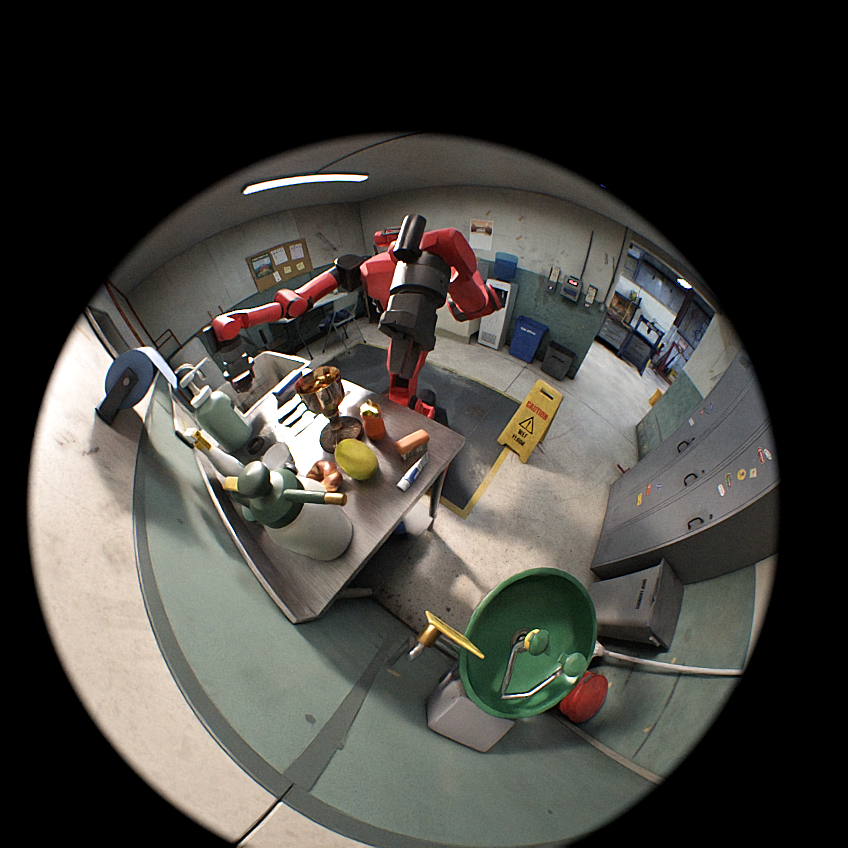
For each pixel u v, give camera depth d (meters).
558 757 0.204
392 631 0.794
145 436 0.240
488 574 1.242
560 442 1.590
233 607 0.230
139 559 0.111
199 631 0.138
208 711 0.068
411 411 0.608
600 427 1.664
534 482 1.455
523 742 0.289
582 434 1.624
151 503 0.186
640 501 0.869
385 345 2.314
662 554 0.553
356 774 0.097
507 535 1.324
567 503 1.373
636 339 2.002
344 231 1.233
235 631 0.193
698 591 0.308
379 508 0.497
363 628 0.602
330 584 0.437
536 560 1.244
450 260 0.176
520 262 1.086
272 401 0.702
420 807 0.066
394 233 0.272
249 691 0.128
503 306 1.585
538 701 0.258
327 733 0.141
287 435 0.613
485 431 1.652
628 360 2.655
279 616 0.319
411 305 0.199
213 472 0.566
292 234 0.878
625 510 1.022
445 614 1.172
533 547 1.278
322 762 0.095
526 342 1.854
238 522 0.470
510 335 2.109
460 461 1.552
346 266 0.417
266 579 0.364
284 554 0.467
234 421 0.535
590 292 0.859
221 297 1.024
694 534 0.329
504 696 0.260
